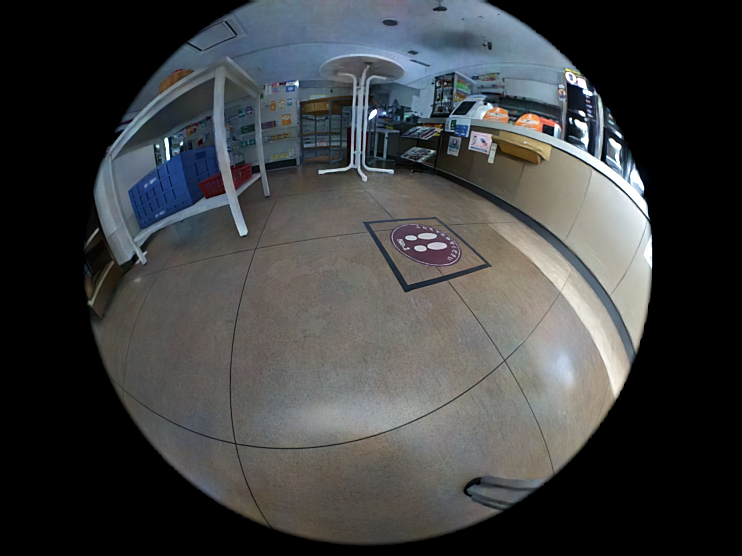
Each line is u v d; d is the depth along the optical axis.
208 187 0.533
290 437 0.158
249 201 0.934
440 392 0.238
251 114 1.435
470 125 1.181
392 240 0.615
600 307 0.298
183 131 1.206
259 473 0.077
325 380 0.254
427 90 3.490
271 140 1.693
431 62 1.792
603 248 0.315
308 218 0.727
